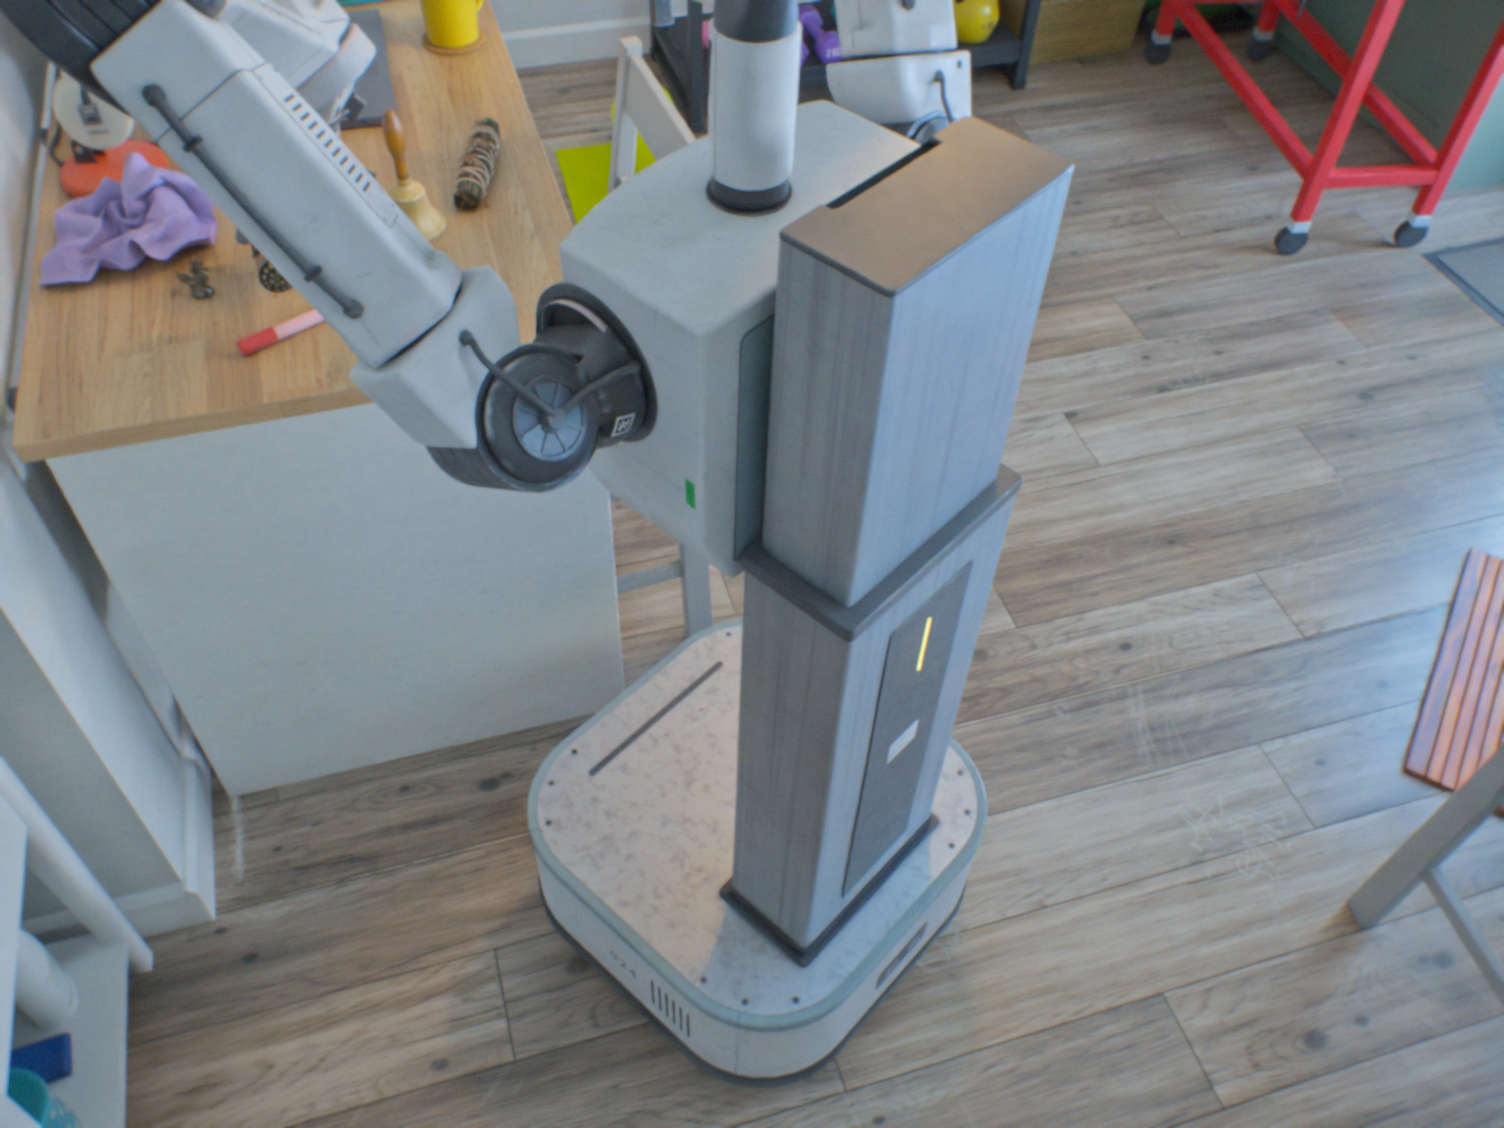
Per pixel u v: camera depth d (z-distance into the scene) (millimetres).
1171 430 2484
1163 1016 1697
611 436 950
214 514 1473
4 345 1422
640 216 956
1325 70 3416
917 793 1460
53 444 1326
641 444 1004
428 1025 1660
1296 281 2830
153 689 1740
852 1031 1581
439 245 1570
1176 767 1962
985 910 1792
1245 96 2995
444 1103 1595
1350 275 2851
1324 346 2676
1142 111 3317
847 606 1018
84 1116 1478
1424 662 2115
